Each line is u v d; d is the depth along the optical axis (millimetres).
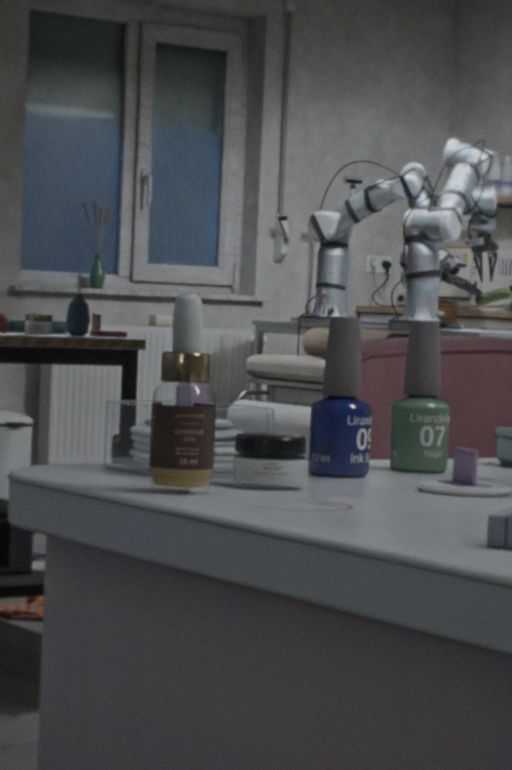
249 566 728
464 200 7167
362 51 8808
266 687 761
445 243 9141
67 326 4492
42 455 7871
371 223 8896
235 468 868
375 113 8872
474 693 658
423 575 642
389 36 8894
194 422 820
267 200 8548
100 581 871
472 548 675
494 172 8665
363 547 671
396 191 7421
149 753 834
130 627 849
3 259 7806
